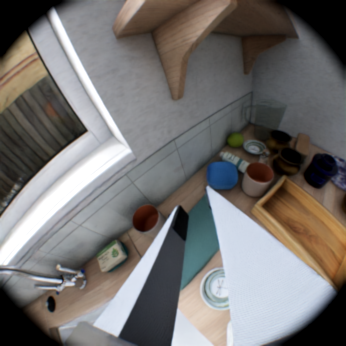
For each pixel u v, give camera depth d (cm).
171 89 22.1
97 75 13.8
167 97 23.5
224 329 12.2
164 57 16.7
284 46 20.3
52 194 25.0
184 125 30.6
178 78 18.6
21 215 24.0
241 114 46.4
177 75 18.2
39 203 24.7
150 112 23.1
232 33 20.1
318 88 20.7
